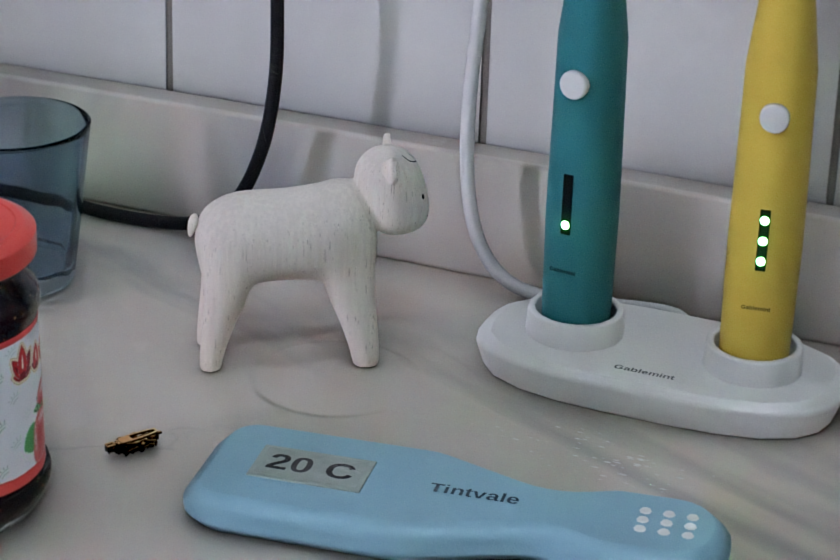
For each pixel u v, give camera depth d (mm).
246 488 694
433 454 719
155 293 870
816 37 732
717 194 841
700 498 726
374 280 889
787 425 762
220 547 687
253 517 685
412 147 884
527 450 755
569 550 672
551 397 791
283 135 907
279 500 687
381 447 723
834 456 756
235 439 725
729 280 769
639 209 853
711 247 846
